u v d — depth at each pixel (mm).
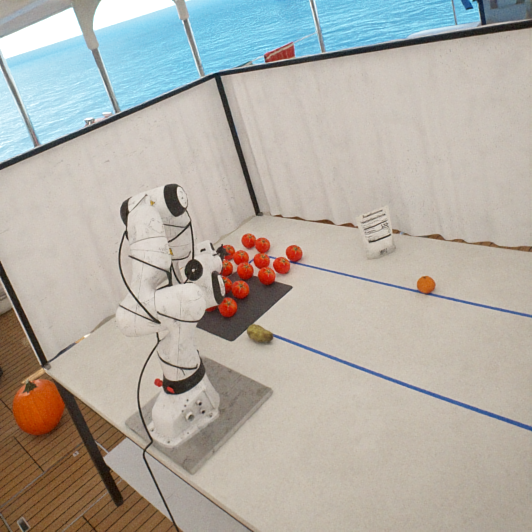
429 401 1352
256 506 1217
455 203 1964
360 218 2015
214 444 1411
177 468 1392
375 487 1172
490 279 1734
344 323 1746
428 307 1697
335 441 1325
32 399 2707
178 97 2446
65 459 2586
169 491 1949
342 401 1441
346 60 2036
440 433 1252
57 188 2083
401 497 1130
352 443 1304
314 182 2444
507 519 1025
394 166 2065
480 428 1229
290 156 2453
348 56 2024
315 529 1121
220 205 2630
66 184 2096
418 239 2095
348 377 1517
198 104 2519
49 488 2434
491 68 1674
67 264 2108
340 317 1781
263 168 2633
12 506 2390
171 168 2424
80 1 2933
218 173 2606
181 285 1460
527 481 1079
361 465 1237
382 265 1997
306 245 2313
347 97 2091
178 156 2454
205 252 1907
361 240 2216
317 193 2461
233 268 2313
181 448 1432
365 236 2031
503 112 1709
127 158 2276
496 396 1299
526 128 1678
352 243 2214
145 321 1424
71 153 2114
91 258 2180
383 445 1271
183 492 1927
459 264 1862
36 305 2035
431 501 1101
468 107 1786
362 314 1762
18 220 1981
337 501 1168
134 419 1593
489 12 3369
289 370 1615
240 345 1799
